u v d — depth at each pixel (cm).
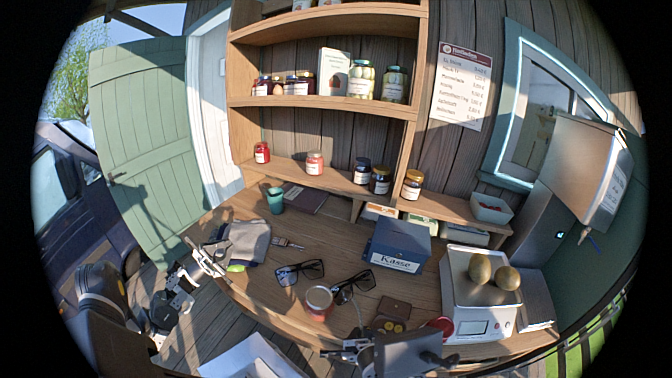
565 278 23.0
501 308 27.0
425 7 26.4
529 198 42.1
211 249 32.7
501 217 47.2
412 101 40.5
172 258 111.6
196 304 89.2
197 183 132.0
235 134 71.1
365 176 66.2
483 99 46.3
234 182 195.5
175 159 105.6
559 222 30.0
